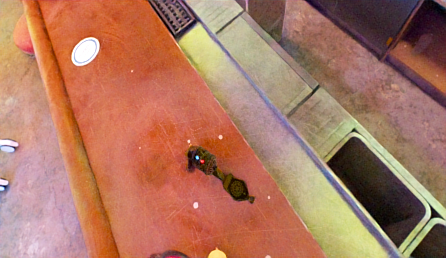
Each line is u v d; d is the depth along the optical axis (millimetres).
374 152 693
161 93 570
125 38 671
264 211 424
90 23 725
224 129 503
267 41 929
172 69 595
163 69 600
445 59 1519
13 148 1911
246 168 461
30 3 789
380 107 1576
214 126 510
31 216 1687
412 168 1395
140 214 460
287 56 884
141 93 581
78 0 785
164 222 446
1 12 2833
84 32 713
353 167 822
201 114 528
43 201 1719
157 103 560
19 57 2432
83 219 451
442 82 1461
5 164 1912
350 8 1689
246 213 428
